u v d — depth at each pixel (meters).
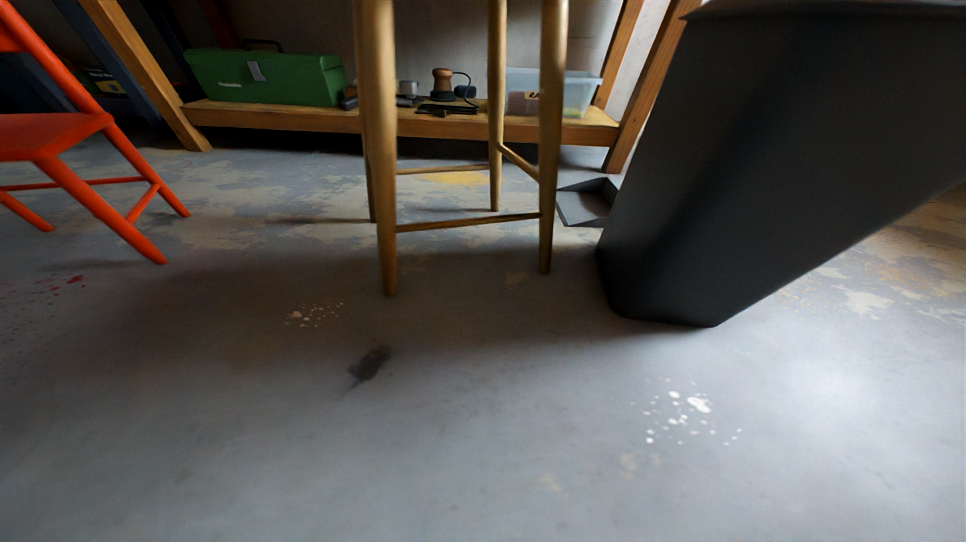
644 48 1.410
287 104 1.256
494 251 0.807
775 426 0.471
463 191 1.089
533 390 0.501
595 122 1.237
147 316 0.589
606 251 0.734
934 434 0.471
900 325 0.653
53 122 0.591
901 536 0.371
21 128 0.555
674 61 0.503
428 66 1.503
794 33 0.267
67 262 0.702
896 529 0.376
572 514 0.375
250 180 1.088
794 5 0.255
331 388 0.490
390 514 0.368
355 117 1.167
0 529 0.343
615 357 0.559
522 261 0.777
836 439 0.459
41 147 0.486
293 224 0.870
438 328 0.595
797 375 0.545
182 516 0.358
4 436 0.416
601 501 0.386
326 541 0.346
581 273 0.749
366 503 0.375
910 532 0.375
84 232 0.798
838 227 0.389
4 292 0.622
